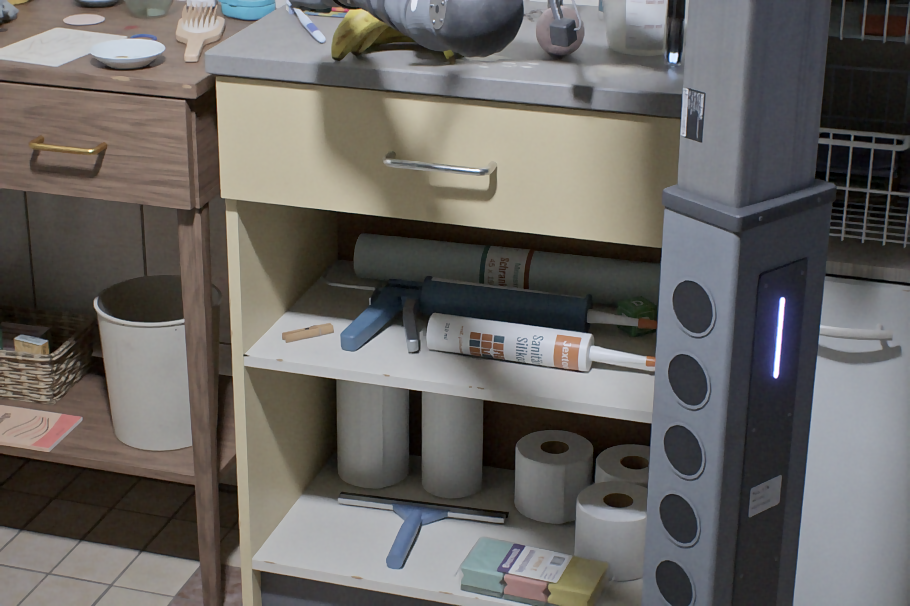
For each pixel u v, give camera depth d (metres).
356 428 2.587
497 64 2.090
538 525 2.524
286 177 2.179
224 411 2.632
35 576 2.608
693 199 1.595
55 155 2.256
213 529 2.437
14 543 2.695
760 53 1.528
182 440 2.513
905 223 2.194
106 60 2.188
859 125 2.326
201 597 2.557
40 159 2.265
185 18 2.383
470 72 2.057
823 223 1.641
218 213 2.677
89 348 2.737
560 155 2.060
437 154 2.106
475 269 2.485
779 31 1.536
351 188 2.157
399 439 2.609
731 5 1.520
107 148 2.229
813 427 2.136
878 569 2.180
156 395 2.472
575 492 2.517
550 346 2.260
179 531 2.731
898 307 2.049
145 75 2.185
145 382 2.464
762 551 1.737
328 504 2.577
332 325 2.379
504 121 2.065
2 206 2.791
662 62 2.103
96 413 2.624
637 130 2.020
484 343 2.286
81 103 2.217
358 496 2.574
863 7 2.108
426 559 2.436
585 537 2.384
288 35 2.212
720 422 1.638
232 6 2.447
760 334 1.626
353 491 2.613
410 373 2.266
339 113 2.125
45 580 2.597
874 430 2.114
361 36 2.095
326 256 2.585
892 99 2.301
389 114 2.106
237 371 2.327
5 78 2.234
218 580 2.476
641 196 2.048
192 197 2.228
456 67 2.077
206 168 2.248
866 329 2.042
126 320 2.580
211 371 2.353
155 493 2.842
